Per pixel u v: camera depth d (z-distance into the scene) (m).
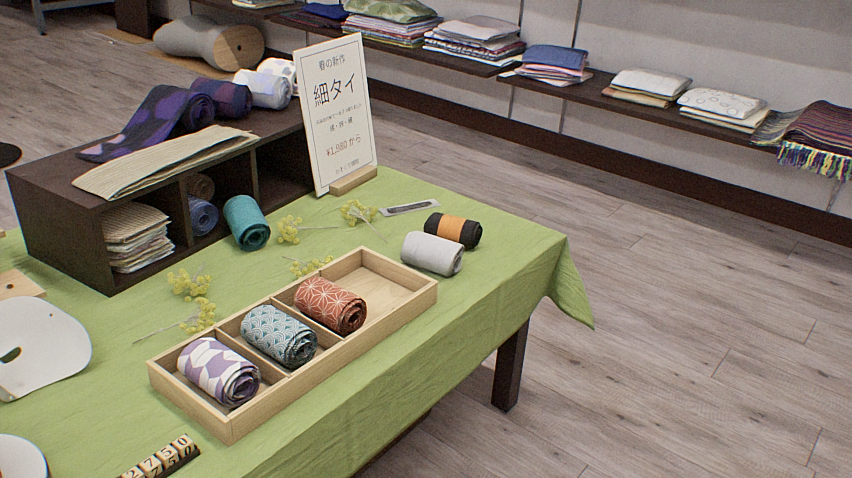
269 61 1.505
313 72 1.357
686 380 1.661
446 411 1.536
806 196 2.306
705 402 1.597
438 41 2.710
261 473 0.832
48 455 0.823
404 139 2.939
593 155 2.741
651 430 1.512
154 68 3.671
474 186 2.561
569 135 2.790
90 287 1.127
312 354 0.974
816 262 2.179
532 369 1.673
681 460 1.440
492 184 2.583
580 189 2.577
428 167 2.694
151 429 0.866
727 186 2.450
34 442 0.840
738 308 1.937
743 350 1.772
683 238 2.279
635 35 2.469
